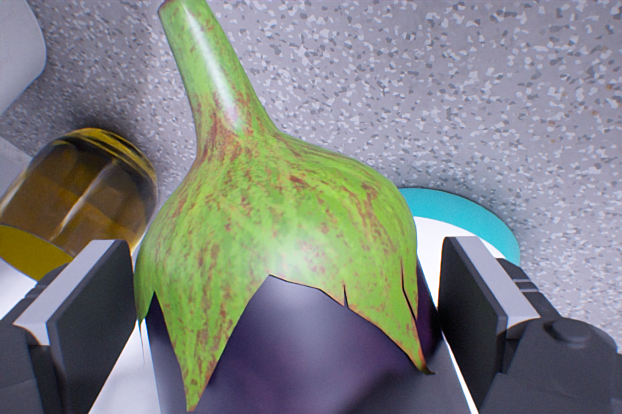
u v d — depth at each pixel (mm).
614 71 205
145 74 292
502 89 226
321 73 251
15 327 84
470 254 110
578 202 261
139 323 116
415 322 110
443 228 270
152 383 422
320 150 119
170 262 103
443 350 118
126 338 120
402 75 237
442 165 272
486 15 204
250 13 238
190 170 120
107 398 400
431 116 250
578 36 199
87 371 99
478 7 203
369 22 222
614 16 190
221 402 101
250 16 239
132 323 124
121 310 117
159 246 107
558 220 275
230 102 116
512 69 218
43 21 286
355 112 263
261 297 98
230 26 247
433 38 218
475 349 100
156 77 291
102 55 291
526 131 239
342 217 102
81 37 286
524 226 287
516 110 232
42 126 366
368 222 104
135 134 338
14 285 384
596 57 203
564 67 210
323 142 287
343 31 230
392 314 105
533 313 88
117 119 332
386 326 103
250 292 96
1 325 84
